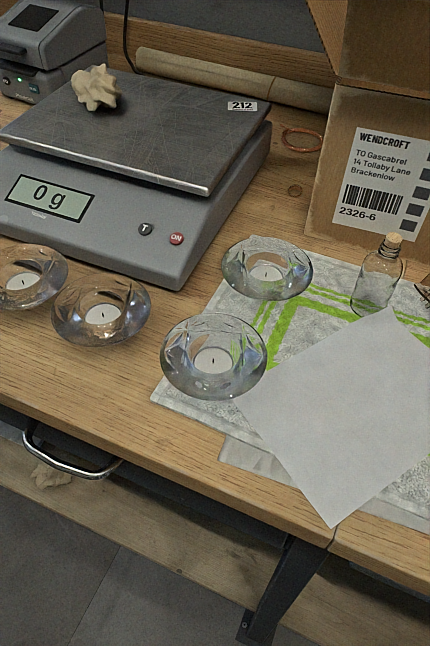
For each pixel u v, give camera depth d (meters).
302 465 0.418
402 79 0.446
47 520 1.256
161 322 0.525
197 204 0.560
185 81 0.905
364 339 0.510
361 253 0.605
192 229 0.546
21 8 0.792
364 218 0.578
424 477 0.414
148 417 0.450
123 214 0.564
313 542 0.406
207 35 0.874
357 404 0.459
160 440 0.436
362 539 0.385
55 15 0.774
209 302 0.540
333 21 0.490
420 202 0.538
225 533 1.057
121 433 0.439
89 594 1.149
